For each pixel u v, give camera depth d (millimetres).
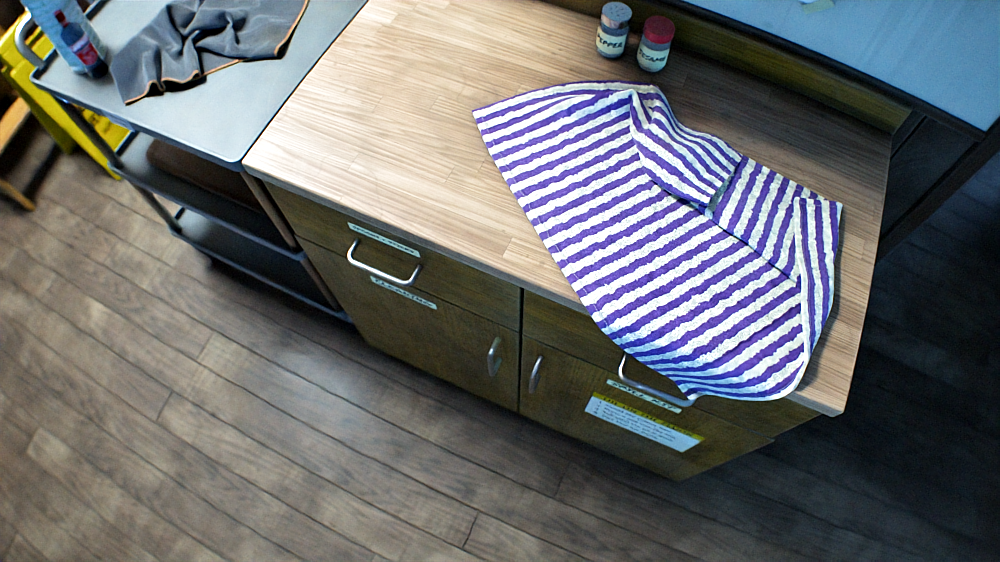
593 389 991
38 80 925
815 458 1444
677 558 1357
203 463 1440
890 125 792
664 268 714
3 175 1815
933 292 1627
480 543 1376
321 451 1459
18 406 1483
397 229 747
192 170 1215
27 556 1314
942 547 1335
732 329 683
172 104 909
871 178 774
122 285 1638
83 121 1074
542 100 812
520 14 888
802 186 761
